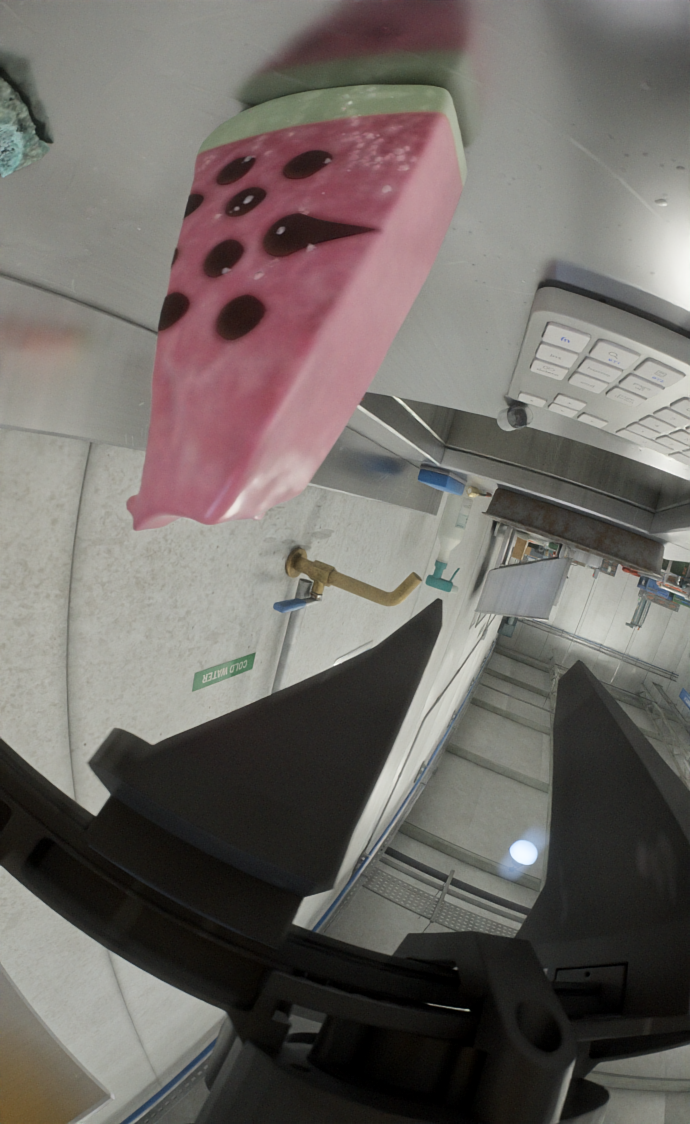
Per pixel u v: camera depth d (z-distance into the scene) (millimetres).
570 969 51
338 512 704
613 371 124
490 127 50
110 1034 471
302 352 55
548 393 185
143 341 271
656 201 50
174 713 487
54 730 322
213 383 60
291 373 56
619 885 51
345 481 645
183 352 62
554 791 85
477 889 3339
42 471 255
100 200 94
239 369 58
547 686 12901
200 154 59
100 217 106
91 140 60
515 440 695
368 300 57
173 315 62
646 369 110
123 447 298
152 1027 657
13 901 276
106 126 56
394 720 54
